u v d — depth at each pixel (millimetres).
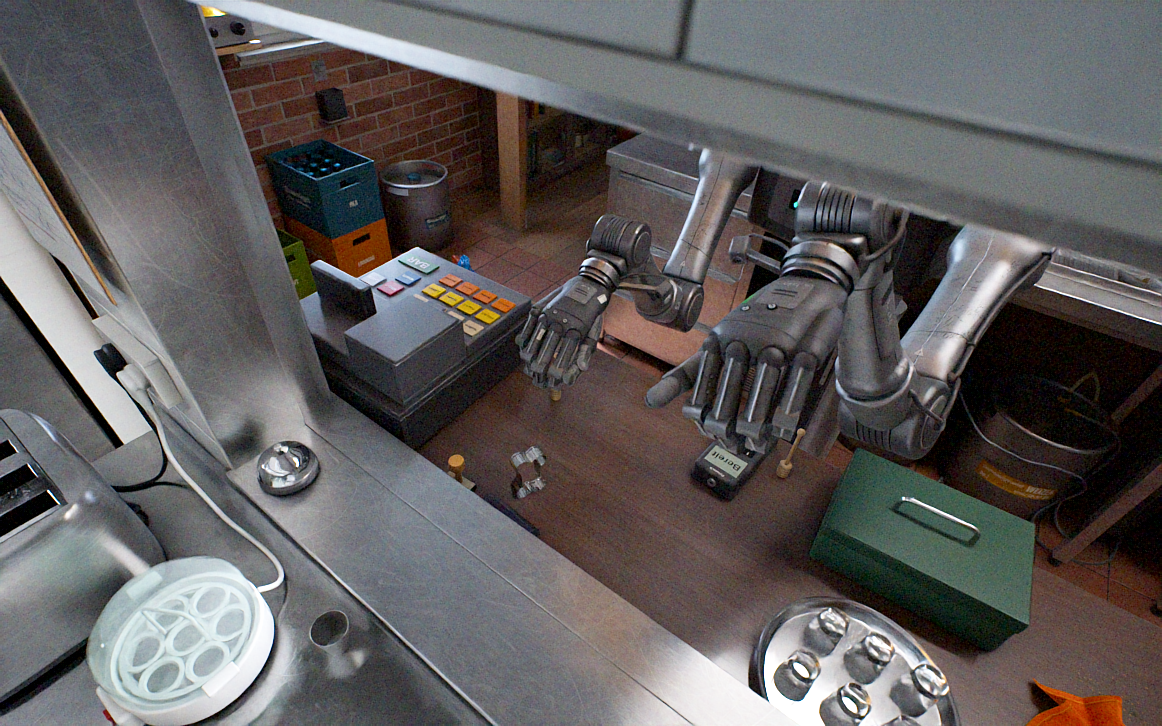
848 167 129
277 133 2629
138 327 729
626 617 708
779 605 803
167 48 608
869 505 830
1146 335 1396
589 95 160
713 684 654
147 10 581
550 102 169
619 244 850
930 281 2185
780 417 430
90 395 1797
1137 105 97
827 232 508
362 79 2847
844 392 667
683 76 141
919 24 109
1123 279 1485
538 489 935
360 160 2655
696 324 2262
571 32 154
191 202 644
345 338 909
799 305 457
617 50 150
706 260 1144
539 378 808
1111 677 748
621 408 1082
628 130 4616
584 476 959
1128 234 106
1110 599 1806
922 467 2183
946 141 116
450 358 969
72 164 546
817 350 423
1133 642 784
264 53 2415
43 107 512
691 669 665
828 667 739
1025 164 110
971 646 771
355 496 825
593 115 162
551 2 152
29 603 645
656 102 149
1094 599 829
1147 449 1860
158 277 651
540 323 795
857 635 772
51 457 708
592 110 162
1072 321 1484
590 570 832
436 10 179
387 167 3100
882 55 115
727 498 933
